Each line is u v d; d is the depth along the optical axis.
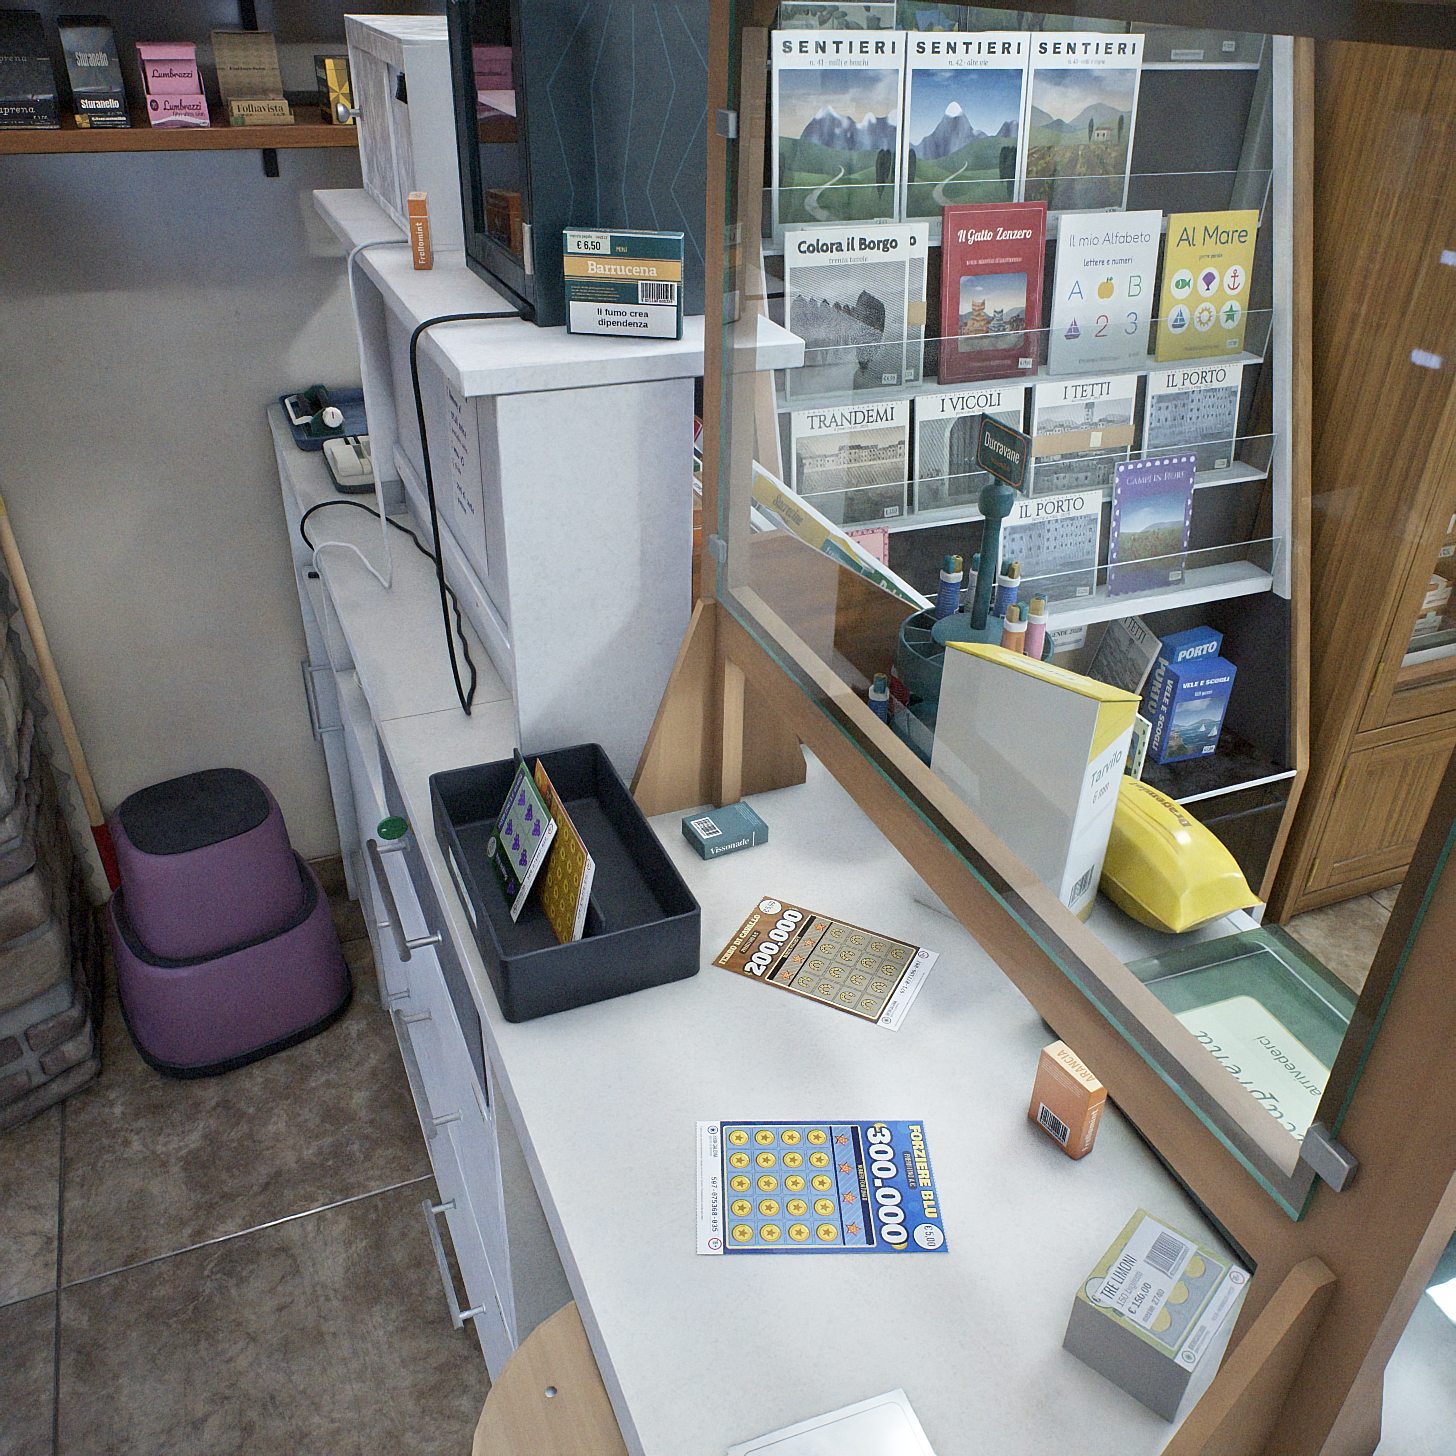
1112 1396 0.688
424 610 1.467
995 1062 0.893
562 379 0.968
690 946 0.939
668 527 1.068
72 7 1.753
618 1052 0.891
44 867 2.015
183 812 2.138
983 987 0.958
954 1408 0.680
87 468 2.047
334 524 1.672
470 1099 1.242
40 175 1.832
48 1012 2.066
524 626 1.061
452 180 1.252
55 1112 2.120
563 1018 0.918
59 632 2.155
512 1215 1.159
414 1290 1.861
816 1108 0.853
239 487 2.155
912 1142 0.830
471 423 1.231
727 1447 0.659
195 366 2.036
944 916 1.027
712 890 1.047
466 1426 1.694
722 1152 0.819
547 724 1.117
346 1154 2.065
